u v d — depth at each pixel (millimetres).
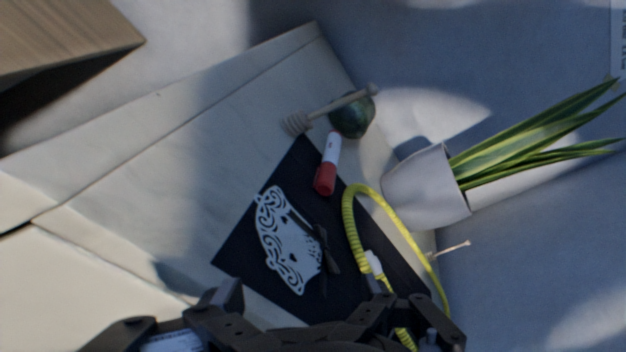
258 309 201
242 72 275
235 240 203
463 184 554
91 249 144
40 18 363
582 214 723
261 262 217
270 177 259
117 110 162
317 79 432
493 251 739
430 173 494
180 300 179
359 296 328
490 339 580
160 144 178
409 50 575
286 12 504
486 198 854
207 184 198
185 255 168
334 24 527
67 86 514
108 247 145
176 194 176
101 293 163
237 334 111
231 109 244
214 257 184
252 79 288
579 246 660
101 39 422
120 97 538
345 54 560
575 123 490
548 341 539
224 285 154
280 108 314
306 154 329
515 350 548
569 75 666
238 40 516
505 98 673
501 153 520
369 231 414
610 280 579
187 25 491
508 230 772
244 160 238
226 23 499
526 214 791
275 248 235
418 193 501
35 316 165
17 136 547
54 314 167
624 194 721
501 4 554
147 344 115
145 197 160
